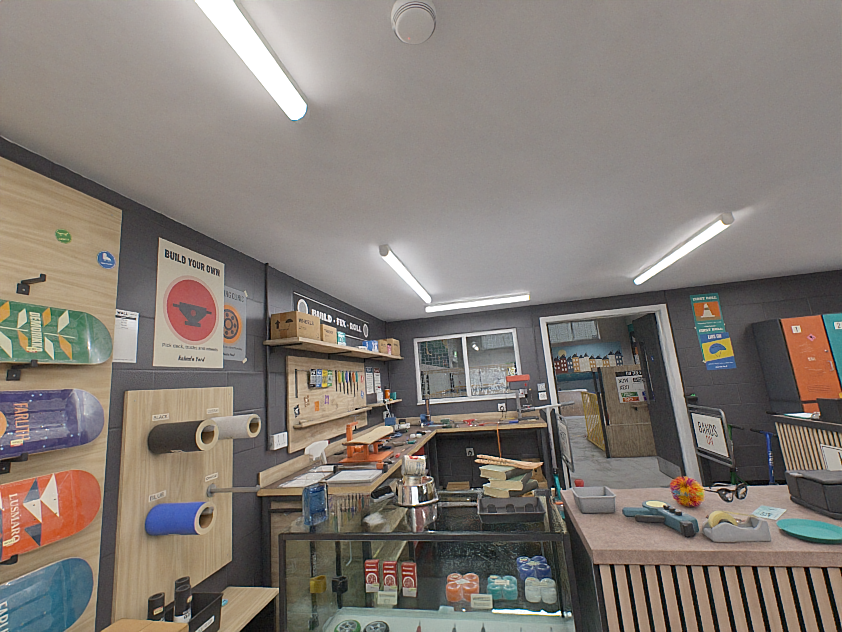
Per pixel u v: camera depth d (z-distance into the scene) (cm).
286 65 100.7
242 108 114.4
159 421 158.2
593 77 113.5
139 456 147.9
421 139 135.9
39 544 108.4
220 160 138.5
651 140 148.0
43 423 113.5
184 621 138.8
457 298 408.2
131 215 158.5
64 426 118.5
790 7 95.8
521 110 125.2
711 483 401.4
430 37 95.9
